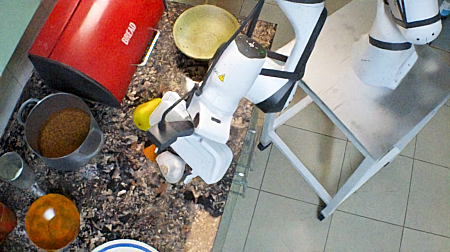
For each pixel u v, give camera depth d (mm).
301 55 872
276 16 2356
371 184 2007
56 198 1053
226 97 869
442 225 1927
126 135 1154
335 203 1701
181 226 1066
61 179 1111
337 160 2053
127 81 1184
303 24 829
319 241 1915
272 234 1930
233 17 1213
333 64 1350
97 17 1109
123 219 1072
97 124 1141
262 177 2027
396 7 987
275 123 1902
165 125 830
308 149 2075
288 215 1960
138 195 1095
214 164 915
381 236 1917
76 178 1112
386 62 1225
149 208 1082
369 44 1220
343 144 2082
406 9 966
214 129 859
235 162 1125
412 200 1975
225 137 867
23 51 1106
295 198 1989
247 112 1175
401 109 1292
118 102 1155
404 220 1944
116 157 1132
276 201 1985
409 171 2028
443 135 2094
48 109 1129
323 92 1314
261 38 1261
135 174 1115
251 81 863
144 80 1214
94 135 1089
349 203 1976
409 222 1937
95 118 1173
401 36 1123
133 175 1114
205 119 861
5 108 1091
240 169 1591
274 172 2035
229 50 841
